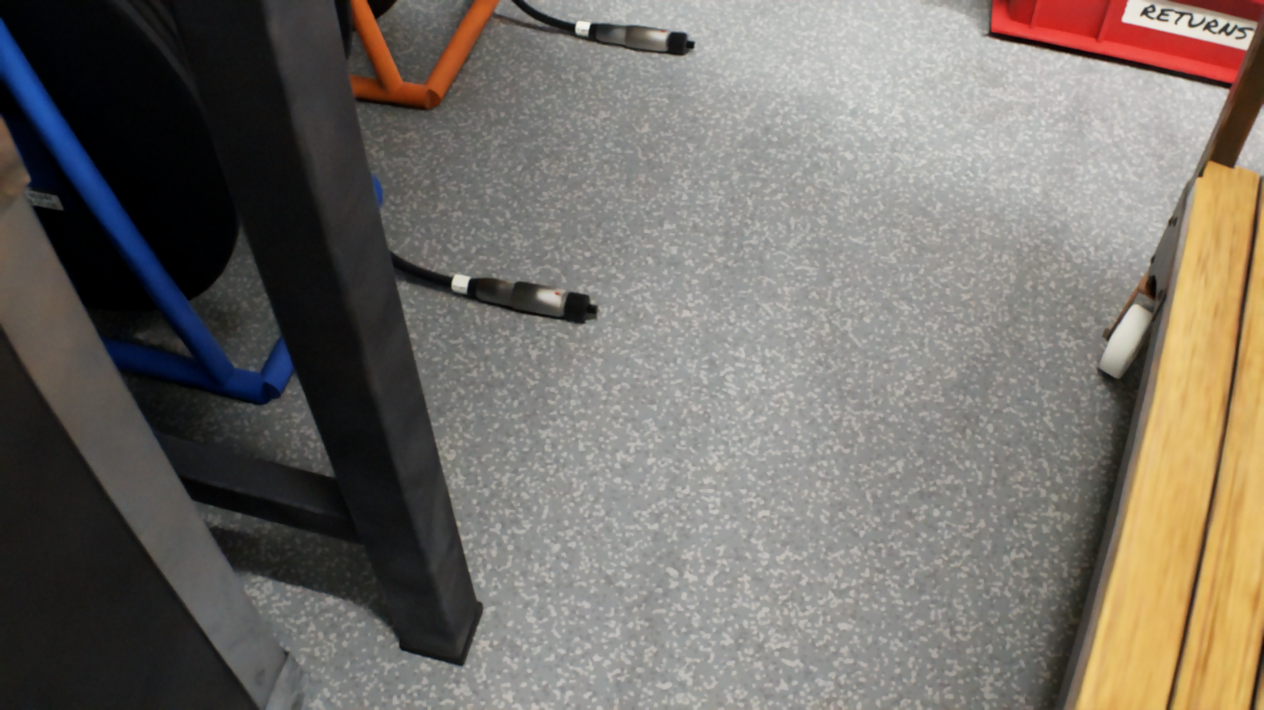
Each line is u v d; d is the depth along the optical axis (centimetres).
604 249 95.4
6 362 31.0
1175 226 78.2
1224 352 66.6
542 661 73.6
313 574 77.1
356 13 98.2
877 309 91.8
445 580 66.2
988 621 75.4
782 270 94.2
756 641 74.6
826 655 74.0
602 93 107.5
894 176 101.1
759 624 75.4
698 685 72.7
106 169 72.7
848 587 77.0
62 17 62.5
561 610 75.8
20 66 63.2
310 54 37.8
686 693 72.4
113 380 36.4
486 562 77.9
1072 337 90.3
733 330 90.3
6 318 30.4
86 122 69.5
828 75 109.5
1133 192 100.6
